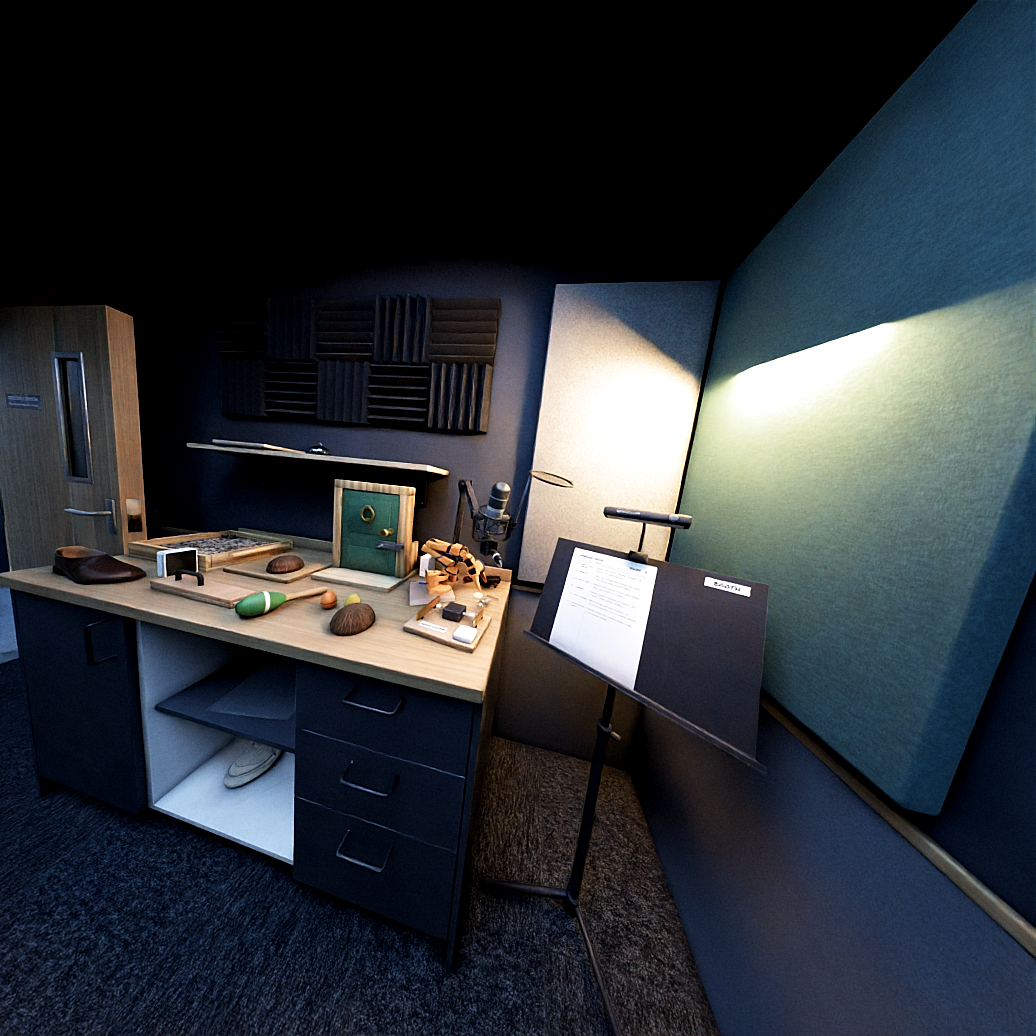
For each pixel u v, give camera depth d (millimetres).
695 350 798
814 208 517
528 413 965
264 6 559
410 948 592
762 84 591
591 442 880
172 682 725
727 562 621
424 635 589
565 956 603
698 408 867
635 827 858
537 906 672
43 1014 483
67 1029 473
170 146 830
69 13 595
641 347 823
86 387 1010
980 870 282
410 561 950
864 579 369
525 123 693
